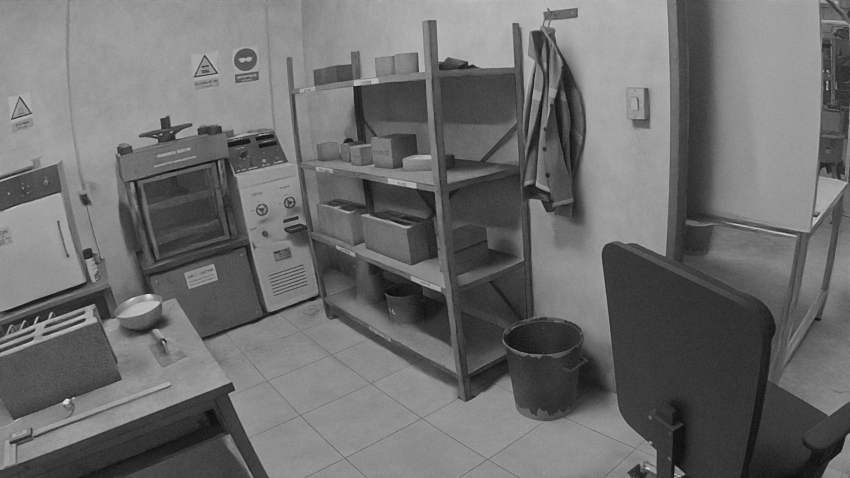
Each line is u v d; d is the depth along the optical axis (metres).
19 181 1.619
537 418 2.059
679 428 1.062
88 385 0.922
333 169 2.397
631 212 1.894
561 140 1.893
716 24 1.644
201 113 2.834
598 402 2.170
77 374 0.897
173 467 1.401
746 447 0.873
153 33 2.407
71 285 1.948
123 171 2.148
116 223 2.535
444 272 1.994
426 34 1.657
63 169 2.116
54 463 0.699
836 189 2.237
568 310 2.269
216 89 2.867
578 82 1.866
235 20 2.811
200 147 2.475
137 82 2.430
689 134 1.873
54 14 1.820
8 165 1.853
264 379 2.348
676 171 1.711
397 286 2.721
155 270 2.378
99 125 2.305
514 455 1.857
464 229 2.198
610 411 2.101
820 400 1.987
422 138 2.599
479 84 2.211
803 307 2.878
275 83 3.180
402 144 2.261
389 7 2.475
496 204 2.372
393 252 2.353
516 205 2.288
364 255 2.435
